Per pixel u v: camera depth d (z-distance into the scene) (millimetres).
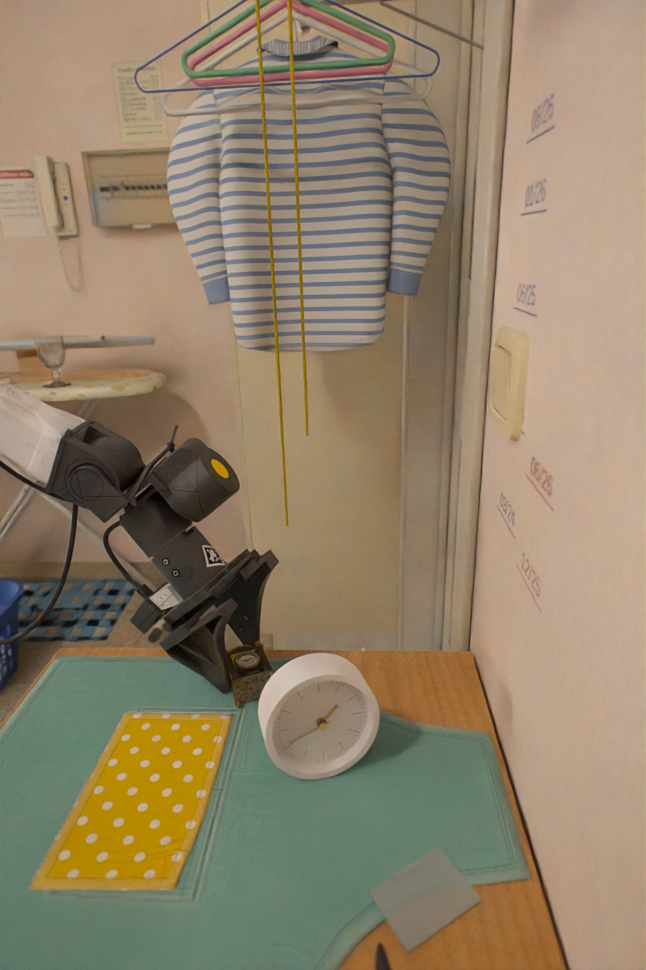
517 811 466
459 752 522
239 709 583
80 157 1880
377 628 1815
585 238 332
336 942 378
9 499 2335
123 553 2391
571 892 363
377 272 1044
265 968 366
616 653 296
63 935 388
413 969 363
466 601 669
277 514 1697
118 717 578
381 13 1261
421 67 1220
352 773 504
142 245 1963
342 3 999
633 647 278
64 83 1810
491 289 549
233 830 457
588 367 329
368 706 501
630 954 284
